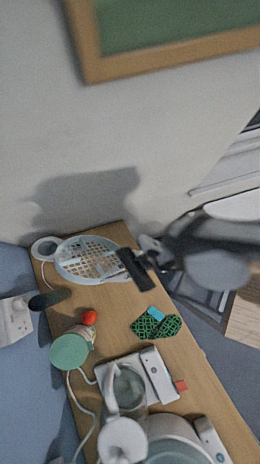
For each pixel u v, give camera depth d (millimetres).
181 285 1250
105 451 310
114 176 408
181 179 544
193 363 508
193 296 1332
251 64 242
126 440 313
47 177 337
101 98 223
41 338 516
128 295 601
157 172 453
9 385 357
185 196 721
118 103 237
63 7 142
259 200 946
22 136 239
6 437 306
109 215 655
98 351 534
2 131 224
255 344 509
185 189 641
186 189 644
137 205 646
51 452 368
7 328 394
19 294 525
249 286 581
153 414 460
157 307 579
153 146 347
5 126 219
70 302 601
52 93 200
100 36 158
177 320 555
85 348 442
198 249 186
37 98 200
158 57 186
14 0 131
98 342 544
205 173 557
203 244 165
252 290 575
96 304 594
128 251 317
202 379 491
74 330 489
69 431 439
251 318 539
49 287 628
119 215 692
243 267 222
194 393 478
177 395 451
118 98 230
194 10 161
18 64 167
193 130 338
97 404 479
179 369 503
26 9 137
